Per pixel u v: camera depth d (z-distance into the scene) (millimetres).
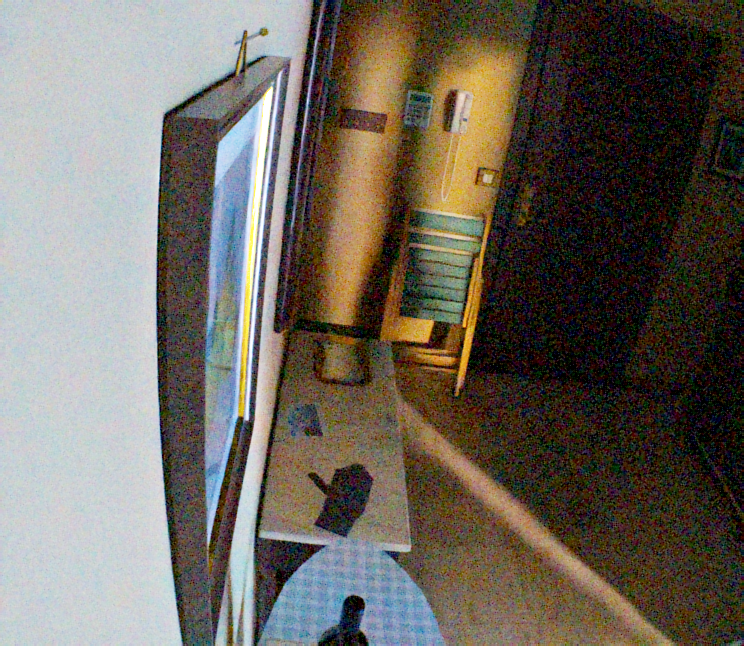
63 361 165
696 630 2054
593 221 3163
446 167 3026
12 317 128
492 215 3150
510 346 3526
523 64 2771
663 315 3452
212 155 240
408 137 2950
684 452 3163
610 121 2898
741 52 2674
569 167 3025
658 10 2601
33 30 109
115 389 222
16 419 135
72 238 161
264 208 554
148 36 190
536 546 2442
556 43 2715
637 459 3059
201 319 276
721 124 2862
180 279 266
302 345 2011
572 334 3493
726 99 2813
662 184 3062
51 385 157
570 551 2432
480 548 2402
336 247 3219
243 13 358
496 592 2202
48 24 116
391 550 1342
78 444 183
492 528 2511
